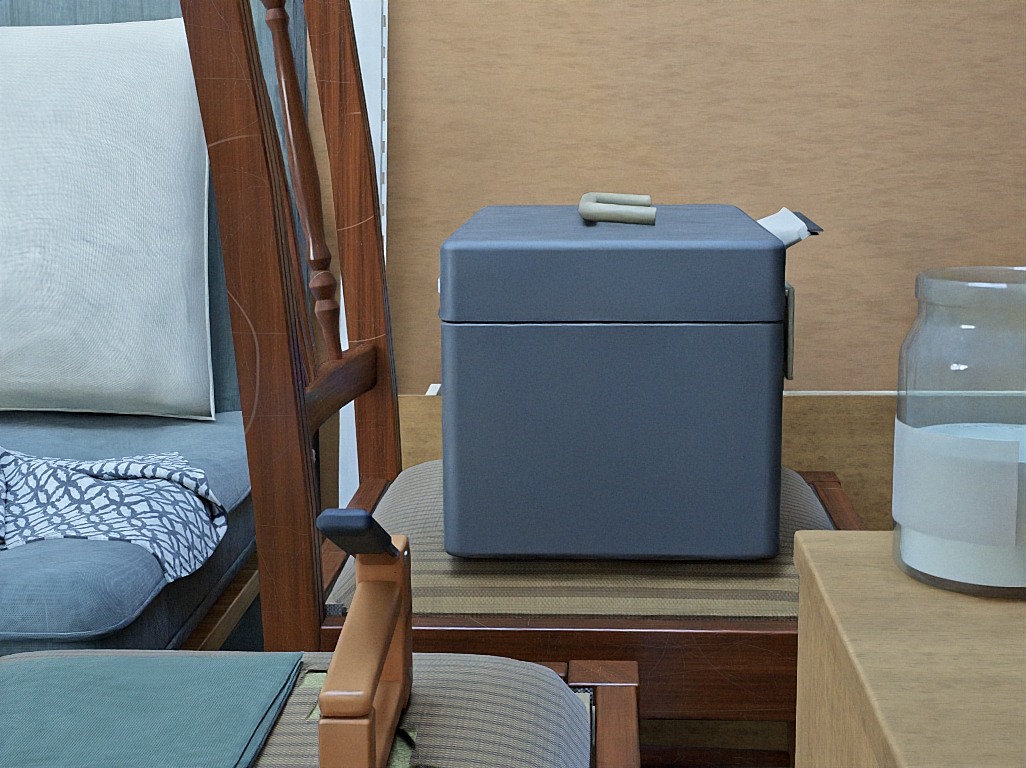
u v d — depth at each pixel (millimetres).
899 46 1894
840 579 570
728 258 981
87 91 1619
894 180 1920
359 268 1364
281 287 960
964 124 1905
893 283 1941
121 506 1288
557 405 1002
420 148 1945
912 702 454
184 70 1650
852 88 1905
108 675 809
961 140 1908
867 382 1963
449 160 1946
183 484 1358
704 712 993
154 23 1666
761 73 1908
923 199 1922
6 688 796
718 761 1424
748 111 1916
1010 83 1894
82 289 1593
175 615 1253
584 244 986
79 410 1648
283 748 730
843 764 520
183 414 1644
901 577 572
